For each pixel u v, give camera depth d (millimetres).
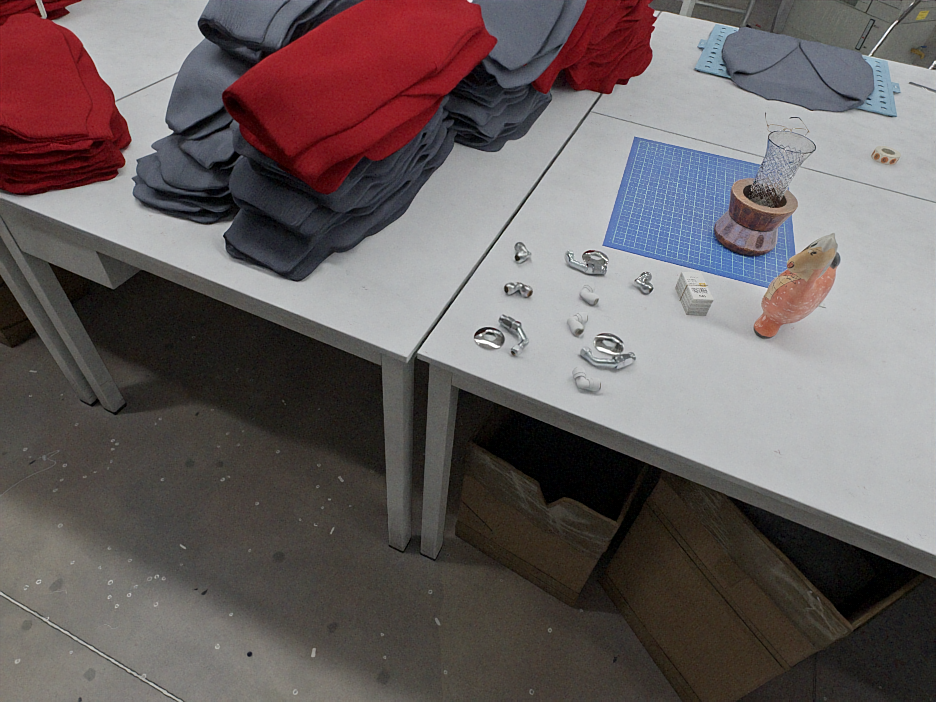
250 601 1639
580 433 1094
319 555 1744
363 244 1324
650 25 2209
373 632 1609
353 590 1682
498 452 1646
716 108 1987
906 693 1608
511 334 1163
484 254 1350
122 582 1648
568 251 1332
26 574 1642
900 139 1931
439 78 1232
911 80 2317
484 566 1760
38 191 1359
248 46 1267
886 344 1229
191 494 1846
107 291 2437
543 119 1827
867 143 1890
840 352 1201
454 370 1098
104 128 1404
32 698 1444
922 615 1761
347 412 2109
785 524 1463
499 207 1470
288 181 1191
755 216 1329
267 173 1192
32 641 1529
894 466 1013
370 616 1637
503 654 1596
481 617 1658
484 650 1599
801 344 1209
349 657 1561
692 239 1435
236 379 2173
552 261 1335
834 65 2276
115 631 1561
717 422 1050
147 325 2324
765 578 1131
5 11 1888
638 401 1069
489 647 1606
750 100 2056
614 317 1221
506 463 1414
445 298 1221
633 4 1857
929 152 1880
